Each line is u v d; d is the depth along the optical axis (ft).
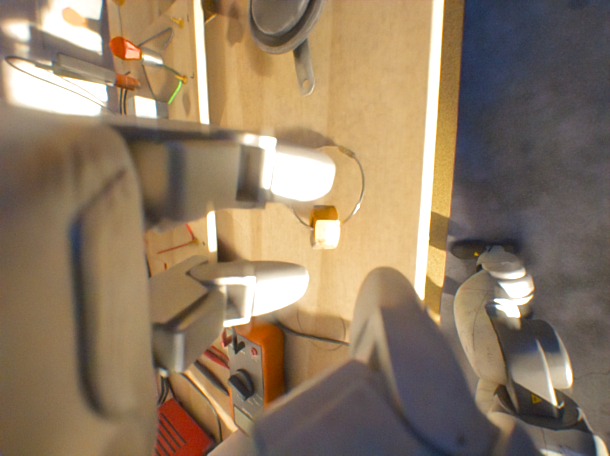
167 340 0.250
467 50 2.739
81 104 1.539
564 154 2.396
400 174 0.628
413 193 0.616
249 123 0.932
